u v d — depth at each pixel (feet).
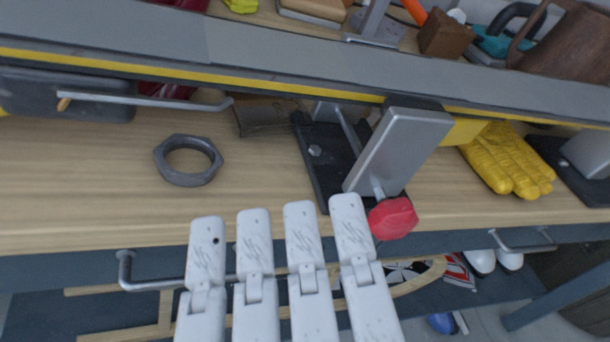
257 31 0.891
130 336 2.465
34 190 0.831
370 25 1.821
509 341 4.428
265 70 0.782
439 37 2.046
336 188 1.098
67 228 0.797
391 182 1.064
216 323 0.399
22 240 0.783
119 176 0.928
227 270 1.377
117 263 1.147
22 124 0.943
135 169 0.958
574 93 1.361
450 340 4.170
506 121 1.661
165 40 0.734
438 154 1.491
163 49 0.711
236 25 0.877
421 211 1.212
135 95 0.729
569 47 1.734
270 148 1.185
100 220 0.832
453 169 1.450
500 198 1.415
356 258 0.438
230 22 0.877
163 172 0.943
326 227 1.085
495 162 1.430
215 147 1.042
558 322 4.896
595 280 3.652
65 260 1.065
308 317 0.385
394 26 2.205
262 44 0.854
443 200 1.291
